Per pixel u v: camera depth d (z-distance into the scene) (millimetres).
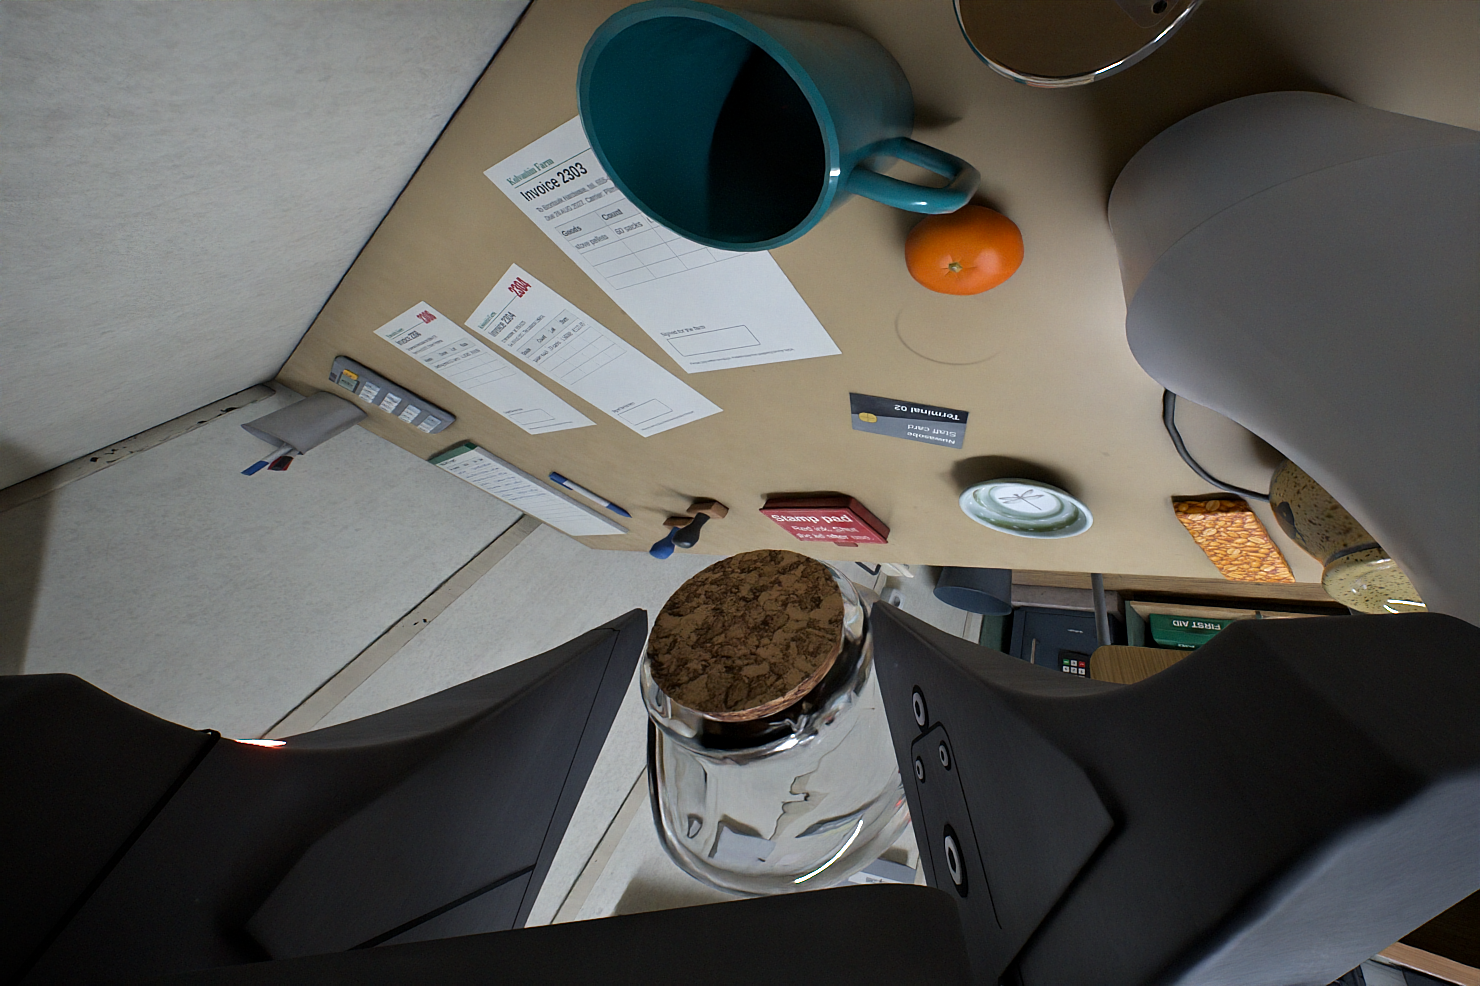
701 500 605
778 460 465
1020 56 105
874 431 380
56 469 588
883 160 176
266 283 375
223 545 676
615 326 375
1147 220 128
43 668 555
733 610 114
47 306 253
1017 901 54
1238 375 88
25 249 204
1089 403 294
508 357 464
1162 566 411
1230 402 93
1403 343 66
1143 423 293
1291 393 77
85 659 576
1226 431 279
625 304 349
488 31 223
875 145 158
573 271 339
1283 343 79
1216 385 95
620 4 200
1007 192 213
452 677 804
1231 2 150
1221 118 147
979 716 65
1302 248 82
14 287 225
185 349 424
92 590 593
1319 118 114
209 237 269
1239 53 158
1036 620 2038
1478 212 71
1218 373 93
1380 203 77
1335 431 69
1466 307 65
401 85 228
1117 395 282
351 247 393
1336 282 76
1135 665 732
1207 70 163
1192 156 133
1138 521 372
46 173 173
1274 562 339
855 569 1601
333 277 442
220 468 696
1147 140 183
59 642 567
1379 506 62
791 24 131
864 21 180
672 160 177
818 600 115
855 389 348
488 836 58
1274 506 256
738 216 184
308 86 198
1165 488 333
